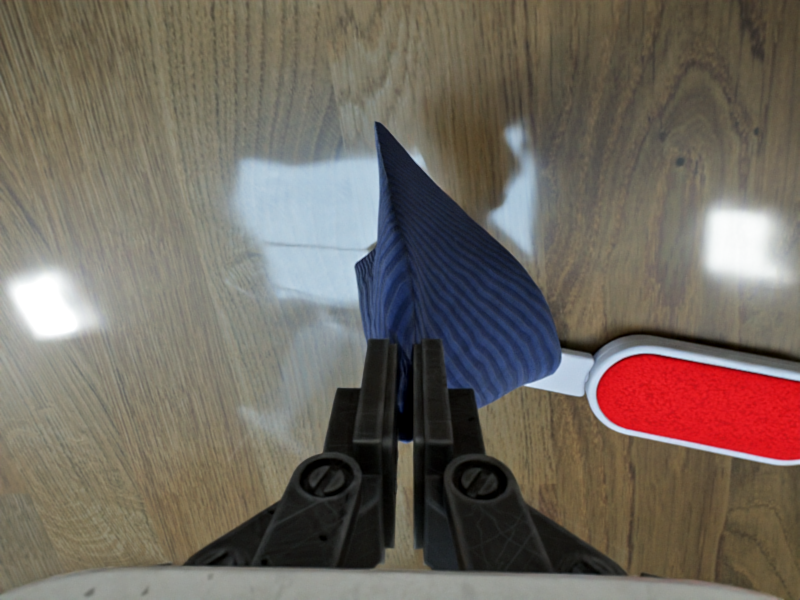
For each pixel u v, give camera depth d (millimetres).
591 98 305
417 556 450
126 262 391
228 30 322
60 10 333
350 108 327
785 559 395
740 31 282
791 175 303
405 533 443
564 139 315
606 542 414
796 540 387
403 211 163
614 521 406
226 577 56
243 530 86
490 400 161
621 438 380
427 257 156
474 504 83
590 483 397
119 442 456
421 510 101
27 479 490
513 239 341
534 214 333
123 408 442
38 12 336
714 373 325
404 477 422
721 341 344
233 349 404
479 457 92
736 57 287
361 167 339
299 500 84
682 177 312
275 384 409
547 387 355
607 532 411
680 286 335
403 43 310
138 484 470
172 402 431
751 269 325
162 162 359
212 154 352
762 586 406
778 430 331
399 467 419
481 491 86
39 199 384
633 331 350
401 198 171
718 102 296
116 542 502
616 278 339
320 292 375
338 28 312
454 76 312
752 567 402
